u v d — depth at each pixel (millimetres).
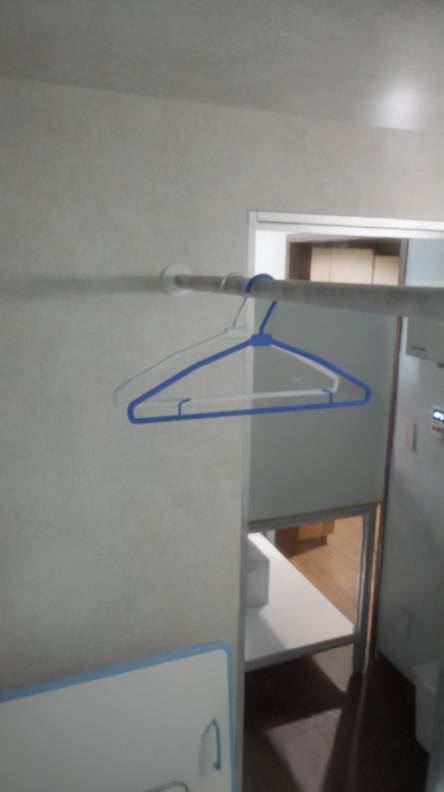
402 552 2552
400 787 2096
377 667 2730
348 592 3363
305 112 1222
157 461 1289
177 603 1384
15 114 1046
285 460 2260
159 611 1370
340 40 837
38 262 1112
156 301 1214
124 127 1120
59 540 1241
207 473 1342
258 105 1175
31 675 1281
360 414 2350
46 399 1170
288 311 2131
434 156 1396
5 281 1097
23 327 1126
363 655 2656
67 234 1121
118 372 1214
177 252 1209
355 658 2679
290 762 2195
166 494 1314
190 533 1358
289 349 880
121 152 1127
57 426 1190
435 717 1895
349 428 2344
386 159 1349
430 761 1932
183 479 1322
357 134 1308
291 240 3279
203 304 1254
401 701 2516
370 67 946
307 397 2238
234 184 1225
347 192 1329
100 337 1185
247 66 951
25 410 1159
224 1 721
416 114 1223
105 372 1204
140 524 1305
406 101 1131
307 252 3364
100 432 1226
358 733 2338
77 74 1004
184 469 1318
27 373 1146
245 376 1329
